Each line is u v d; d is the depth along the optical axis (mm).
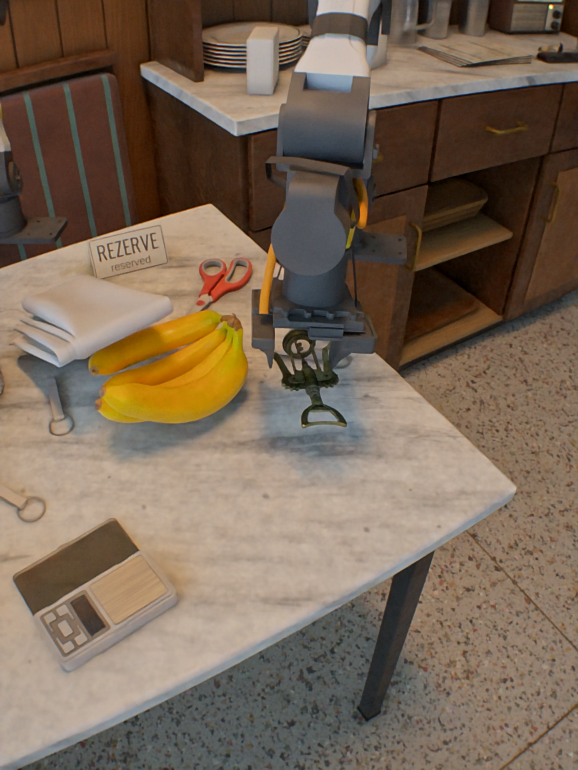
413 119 1222
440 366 1897
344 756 1094
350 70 502
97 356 662
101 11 1197
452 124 1286
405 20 1401
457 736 1116
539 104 1391
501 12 1588
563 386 1839
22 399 717
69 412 703
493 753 1086
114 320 625
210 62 1229
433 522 602
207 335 719
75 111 1233
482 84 1258
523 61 1386
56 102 1201
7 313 838
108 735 1111
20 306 849
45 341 631
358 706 1157
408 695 1183
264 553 576
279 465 653
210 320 716
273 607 536
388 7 612
